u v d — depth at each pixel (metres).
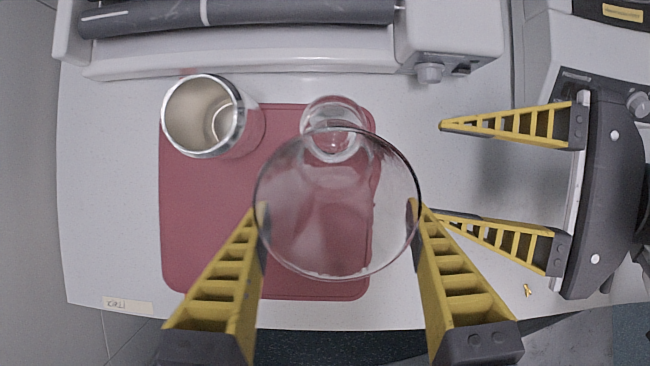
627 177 0.161
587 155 0.178
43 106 0.429
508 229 0.186
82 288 0.394
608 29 0.284
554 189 0.386
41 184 0.434
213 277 0.138
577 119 0.171
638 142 0.159
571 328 0.523
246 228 0.157
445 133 0.382
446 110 0.381
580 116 0.170
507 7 0.373
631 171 0.161
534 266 0.182
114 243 0.390
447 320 0.111
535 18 0.310
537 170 0.385
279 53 0.328
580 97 0.181
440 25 0.266
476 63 0.294
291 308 0.394
